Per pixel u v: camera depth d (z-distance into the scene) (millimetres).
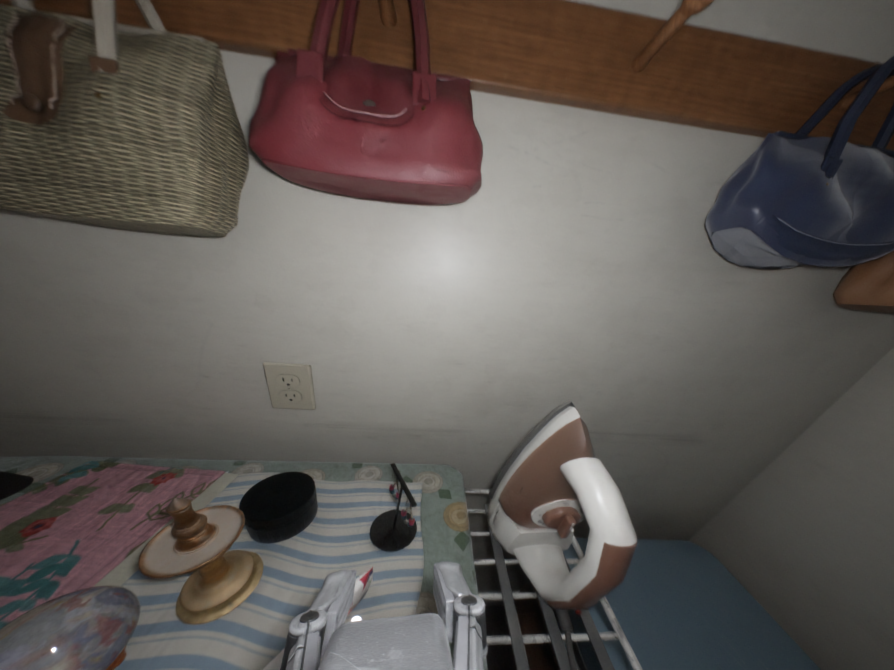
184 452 495
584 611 291
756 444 570
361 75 210
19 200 217
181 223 240
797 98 278
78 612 190
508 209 329
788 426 548
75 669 175
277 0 228
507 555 744
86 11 225
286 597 266
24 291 346
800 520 549
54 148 202
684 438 549
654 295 394
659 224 347
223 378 424
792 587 549
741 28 263
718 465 598
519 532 319
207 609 246
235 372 419
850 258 285
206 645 229
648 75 264
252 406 453
